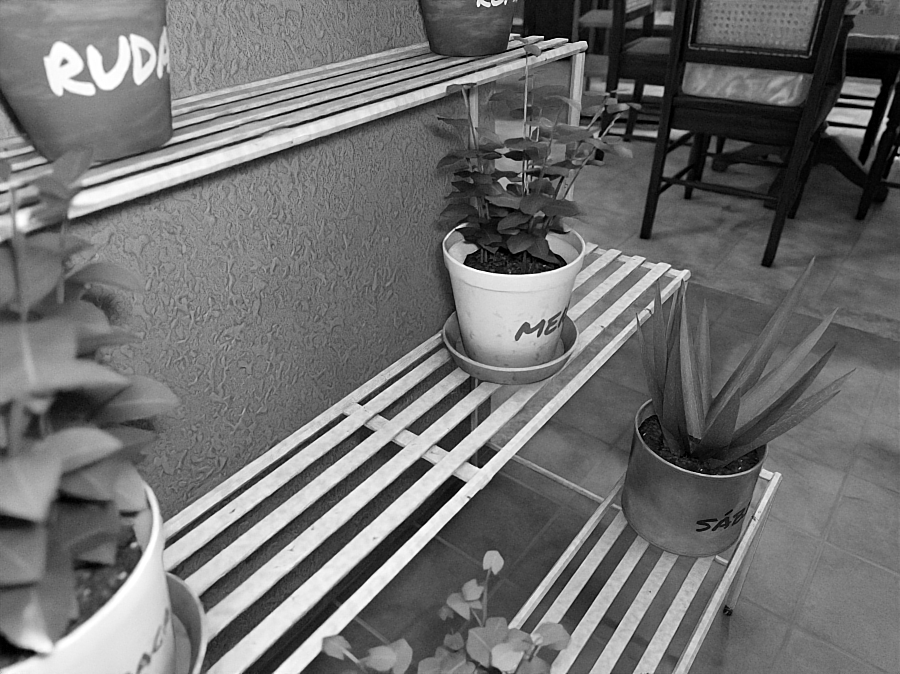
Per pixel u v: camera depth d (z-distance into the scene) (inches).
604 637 38.92
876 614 39.78
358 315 34.41
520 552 44.19
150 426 26.39
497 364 24.50
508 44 29.45
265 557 34.88
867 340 64.52
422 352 26.65
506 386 59.59
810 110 68.51
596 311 70.28
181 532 29.58
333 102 21.13
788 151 93.95
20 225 13.71
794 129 70.59
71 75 14.94
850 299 71.22
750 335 65.73
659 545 29.87
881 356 62.21
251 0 23.80
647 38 109.18
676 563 43.18
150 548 12.58
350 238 32.01
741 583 38.19
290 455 33.77
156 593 13.26
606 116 104.97
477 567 43.26
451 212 22.68
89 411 12.79
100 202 14.87
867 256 79.71
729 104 72.76
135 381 13.58
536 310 22.75
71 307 11.69
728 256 80.53
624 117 127.56
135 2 15.05
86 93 15.30
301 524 36.43
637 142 120.10
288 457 33.70
